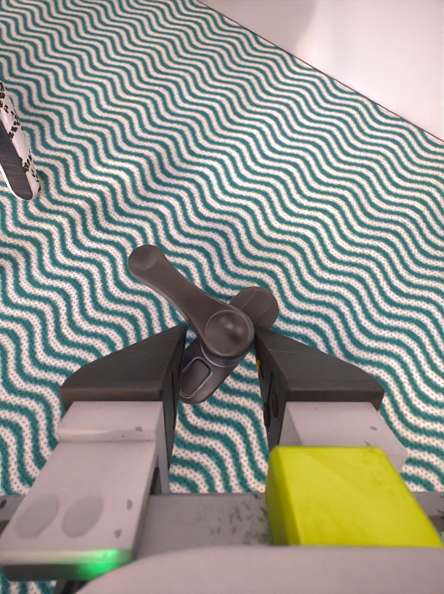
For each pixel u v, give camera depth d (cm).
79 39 20.8
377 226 15.5
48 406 12.2
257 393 12.5
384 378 12.7
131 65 19.9
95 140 17.5
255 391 12.5
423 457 11.7
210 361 12.1
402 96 17.4
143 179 16.5
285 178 16.5
